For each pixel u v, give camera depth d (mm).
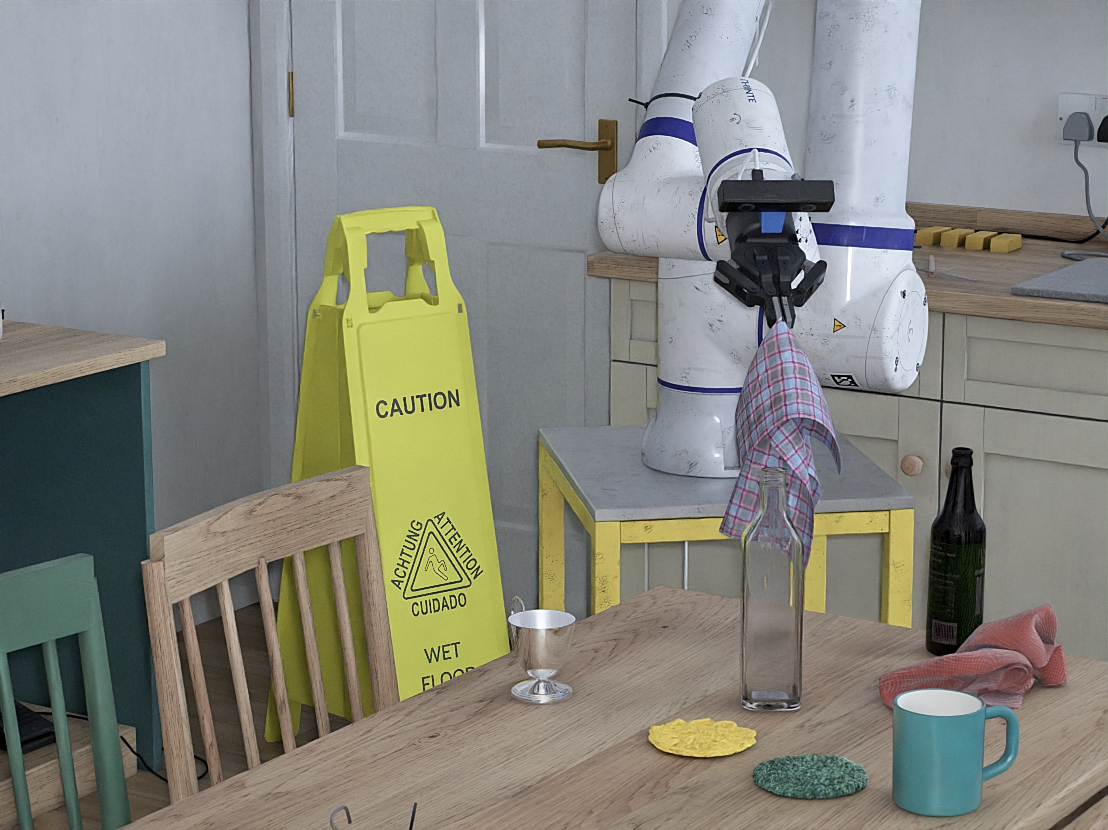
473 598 4781
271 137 5662
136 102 5402
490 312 5480
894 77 3550
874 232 3544
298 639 4908
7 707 2826
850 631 3105
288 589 4909
